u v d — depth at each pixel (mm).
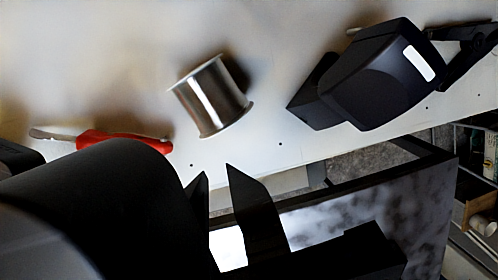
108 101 313
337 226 463
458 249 1623
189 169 358
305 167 1196
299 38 326
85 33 283
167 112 329
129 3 281
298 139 368
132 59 302
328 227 460
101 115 316
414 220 495
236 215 119
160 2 287
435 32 325
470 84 387
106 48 293
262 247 110
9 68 277
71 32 279
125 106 318
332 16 322
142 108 323
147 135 334
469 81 385
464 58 359
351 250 99
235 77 329
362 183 468
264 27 315
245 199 129
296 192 1603
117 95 312
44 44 277
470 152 1568
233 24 309
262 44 321
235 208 124
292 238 455
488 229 1356
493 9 352
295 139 368
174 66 313
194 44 309
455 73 349
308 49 332
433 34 325
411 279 560
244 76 331
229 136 352
